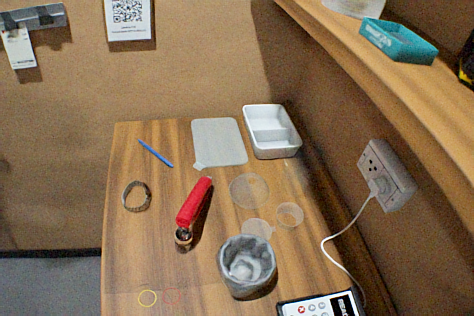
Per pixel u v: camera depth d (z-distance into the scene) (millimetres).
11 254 1151
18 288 1080
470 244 314
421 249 408
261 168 715
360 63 231
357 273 536
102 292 436
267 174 704
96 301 1154
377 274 486
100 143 826
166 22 620
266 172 708
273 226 598
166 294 459
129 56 655
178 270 496
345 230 581
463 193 140
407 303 429
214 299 467
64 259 1265
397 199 423
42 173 845
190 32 654
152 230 547
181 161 694
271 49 743
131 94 735
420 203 414
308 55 759
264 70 788
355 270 540
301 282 511
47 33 544
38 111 680
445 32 334
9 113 651
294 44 747
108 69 663
